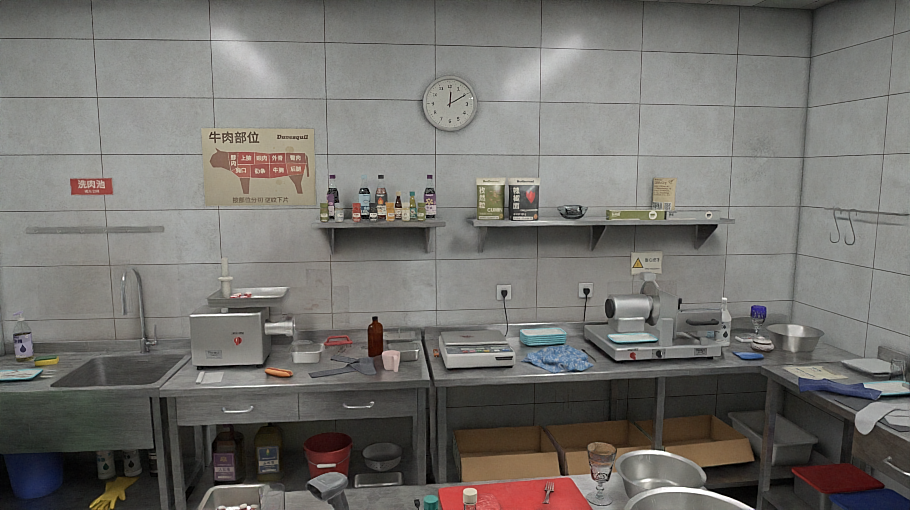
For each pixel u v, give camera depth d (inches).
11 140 119.62
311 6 123.07
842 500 103.63
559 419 142.36
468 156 131.21
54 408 104.00
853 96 124.84
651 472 72.30
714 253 141.28
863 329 123.33
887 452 86.59
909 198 111.60
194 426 129.38
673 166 137.11
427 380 108.74
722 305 128.92
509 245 135.05
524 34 129.02
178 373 111.55
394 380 108.20
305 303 131.37
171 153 123.74
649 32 132.19
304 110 125.76
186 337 129.28
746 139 138.34
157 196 124.57
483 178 125.82
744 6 133.95
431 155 130.21
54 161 121.17
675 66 133.95
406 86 127.58
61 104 119.85
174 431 105.53
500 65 129.32
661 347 117.69
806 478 111.39
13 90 118.38
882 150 117.66
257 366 115.09
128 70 120.52
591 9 129.98
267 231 128.27
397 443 138.34
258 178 126.34
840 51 128.11
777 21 135.34
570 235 136.43
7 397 102.54
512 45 129.04
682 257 140.44
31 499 113.11
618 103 133.61
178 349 128.37
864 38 121.38
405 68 127.04
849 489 107.27
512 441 134.66
